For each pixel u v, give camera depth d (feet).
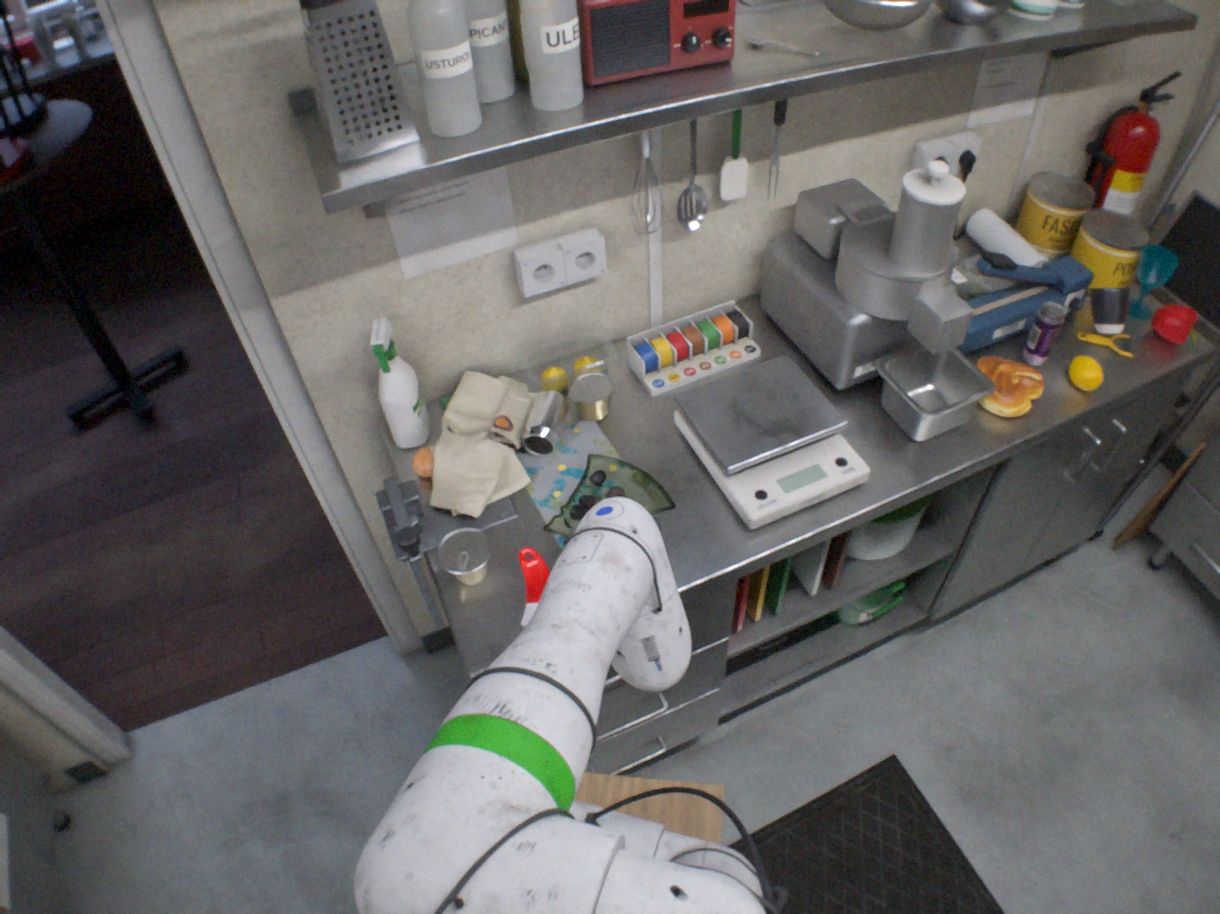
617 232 4.913
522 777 1.883
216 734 6.696
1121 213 5.553
